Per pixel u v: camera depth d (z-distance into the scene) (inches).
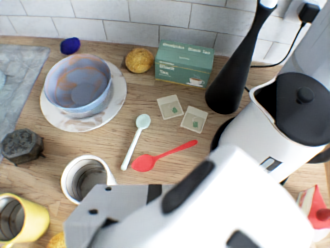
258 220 3.36
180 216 3.11
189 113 20.41
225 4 18.82
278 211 3.48
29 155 16.15
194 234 3.08
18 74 22.03
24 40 24.19
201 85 21.45
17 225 14.97
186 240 3.04
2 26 23.54
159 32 22.63
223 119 20.47
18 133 16.41
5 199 13.34
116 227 3.98
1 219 13.50
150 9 20.27
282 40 21.29
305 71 14.65
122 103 19.85
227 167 3.43
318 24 12.70
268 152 12.23
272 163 12.64
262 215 3.39
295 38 19.55
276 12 18.66
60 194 16.60
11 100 20.51
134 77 22.22
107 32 23.35
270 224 3.39
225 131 17.08
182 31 22.17
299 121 10.64
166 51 19.95
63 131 19.13
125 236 3.28
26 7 20.99
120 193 7.39
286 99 11.29
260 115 11.75
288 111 10.92
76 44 22.56
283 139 10.92
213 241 3.12
